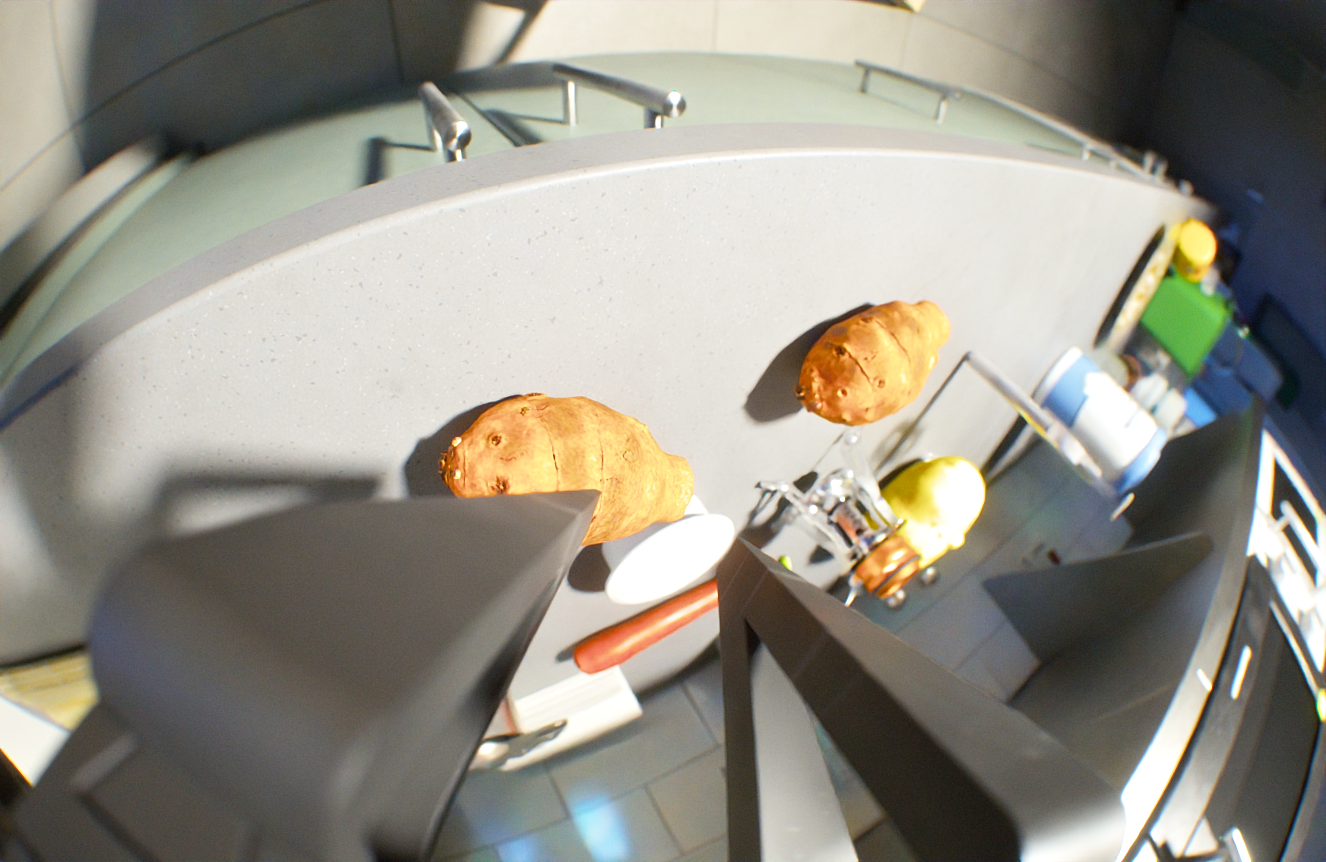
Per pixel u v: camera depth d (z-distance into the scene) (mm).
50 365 68
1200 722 167
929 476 370
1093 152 404
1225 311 538
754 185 140
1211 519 356
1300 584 229
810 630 59
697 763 522
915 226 189
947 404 366
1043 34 1109
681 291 159
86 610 104
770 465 279
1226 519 308
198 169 396
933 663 52
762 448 260
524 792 488
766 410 235
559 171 114
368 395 128
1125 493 737
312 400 119
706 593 352
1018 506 774
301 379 113
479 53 695
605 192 121
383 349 121
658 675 533
